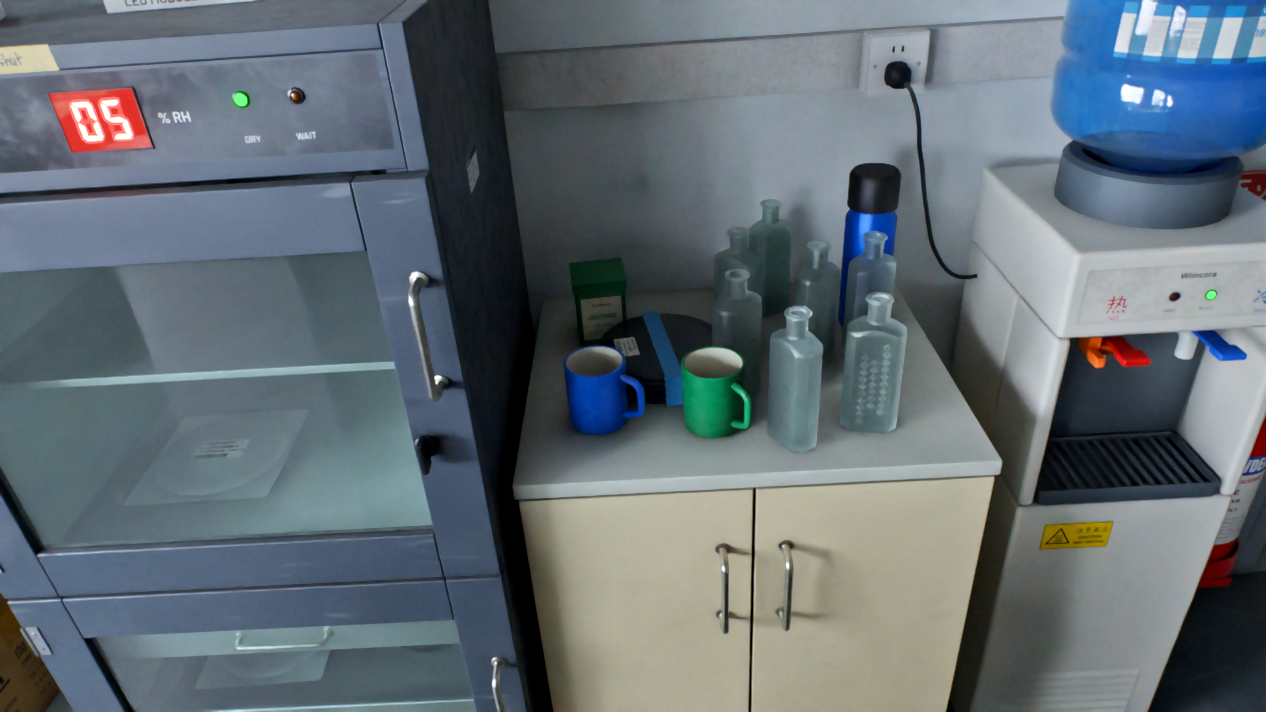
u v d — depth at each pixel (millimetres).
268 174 812
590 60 1254
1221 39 937
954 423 1096
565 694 1247
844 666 1219
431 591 1066
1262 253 1037
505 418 1146
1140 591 1335
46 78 764
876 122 1329
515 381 1250
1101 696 1463
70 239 819
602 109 1316
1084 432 1333
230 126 787
